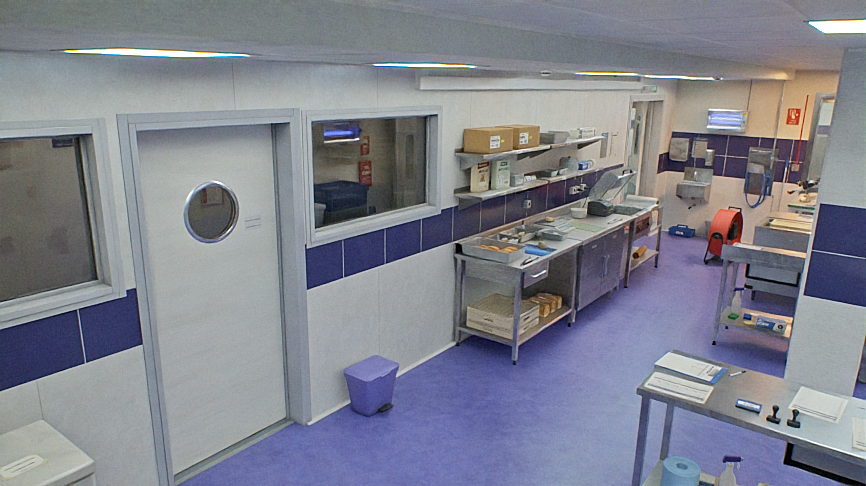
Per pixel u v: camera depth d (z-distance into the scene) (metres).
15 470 2.475
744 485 3.818
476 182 5.383
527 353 5.619
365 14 1.942
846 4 1.821
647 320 6.452
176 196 3.488
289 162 3.896
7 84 2.601
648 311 6.707
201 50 2.328
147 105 3.096
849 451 2.626
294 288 4.123
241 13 1.593
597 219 6.988
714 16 2.224
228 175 3.735
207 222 5.411
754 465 4.021
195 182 3.567
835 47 3.803
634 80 8.340
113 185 3.031
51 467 2.500
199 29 1.509
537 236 6.173
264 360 4.216
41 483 2.404
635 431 4.392
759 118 9.235
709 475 3.531
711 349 5.774
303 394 4.322
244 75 3.512
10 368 2.802
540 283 6.451
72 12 1.278
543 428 4.409
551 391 4.938
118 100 2.979
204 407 3.889
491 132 5.173
